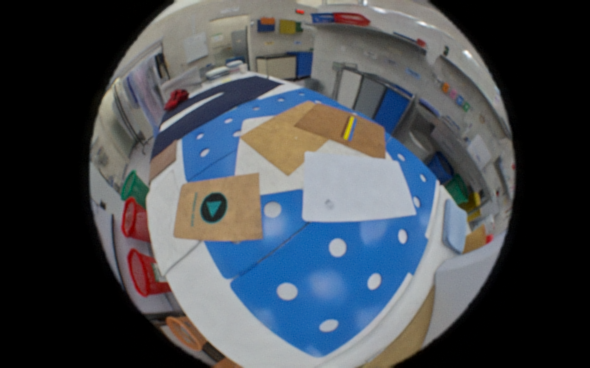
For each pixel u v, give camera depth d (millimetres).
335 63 1545
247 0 756
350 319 105
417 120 1206
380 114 1286
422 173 288
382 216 213
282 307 122
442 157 1007
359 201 231
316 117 380
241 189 228
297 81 3052
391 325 78
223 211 201
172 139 315
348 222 208
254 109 418
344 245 191
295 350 65
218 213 198
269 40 2090
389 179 265
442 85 631
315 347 68
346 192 239
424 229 192
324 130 343
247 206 212
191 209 193
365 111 1426
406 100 931
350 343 69
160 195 198
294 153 287
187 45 906
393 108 1109
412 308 90
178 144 309
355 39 1092
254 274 150
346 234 196
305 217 209
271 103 432
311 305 126
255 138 309
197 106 470
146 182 1015
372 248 180
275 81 608
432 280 117
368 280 147
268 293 134
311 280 152
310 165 269
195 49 1120
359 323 97
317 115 388
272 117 372
